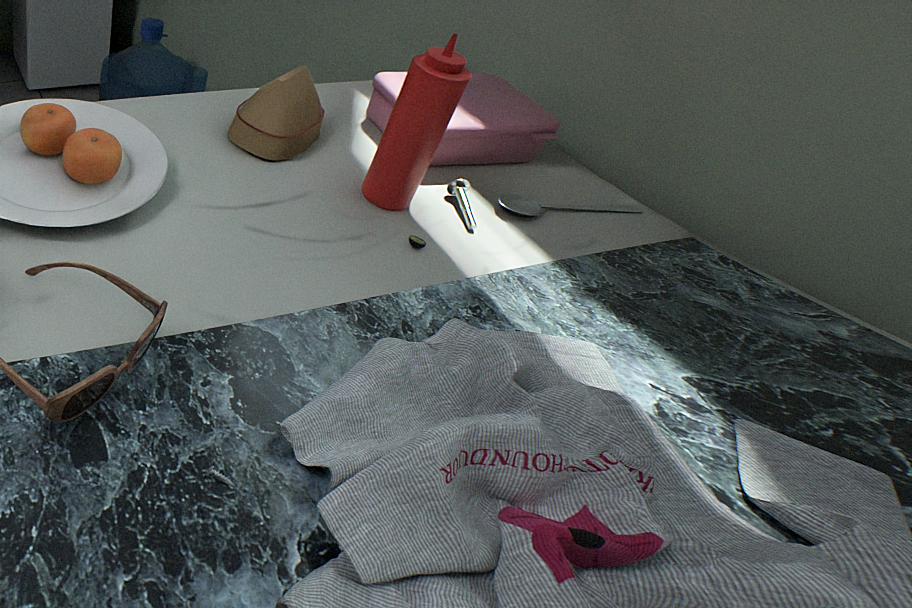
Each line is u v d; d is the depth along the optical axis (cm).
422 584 32.8
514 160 66.3
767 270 53.8
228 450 41.7
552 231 57.8
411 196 59.5
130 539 37.4
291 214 60.6
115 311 51.8
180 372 46.8
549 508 34.2
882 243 48.0
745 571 29.4
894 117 46.8
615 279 52.2
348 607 32.0
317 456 39.7
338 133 71.8
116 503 39.2
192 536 37.3
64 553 36.9
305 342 48.4
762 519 36.0
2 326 51.0
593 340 47.0
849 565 32.1
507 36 75.9
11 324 51.1
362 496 34.8
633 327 47.9
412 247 56.6
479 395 41.4
